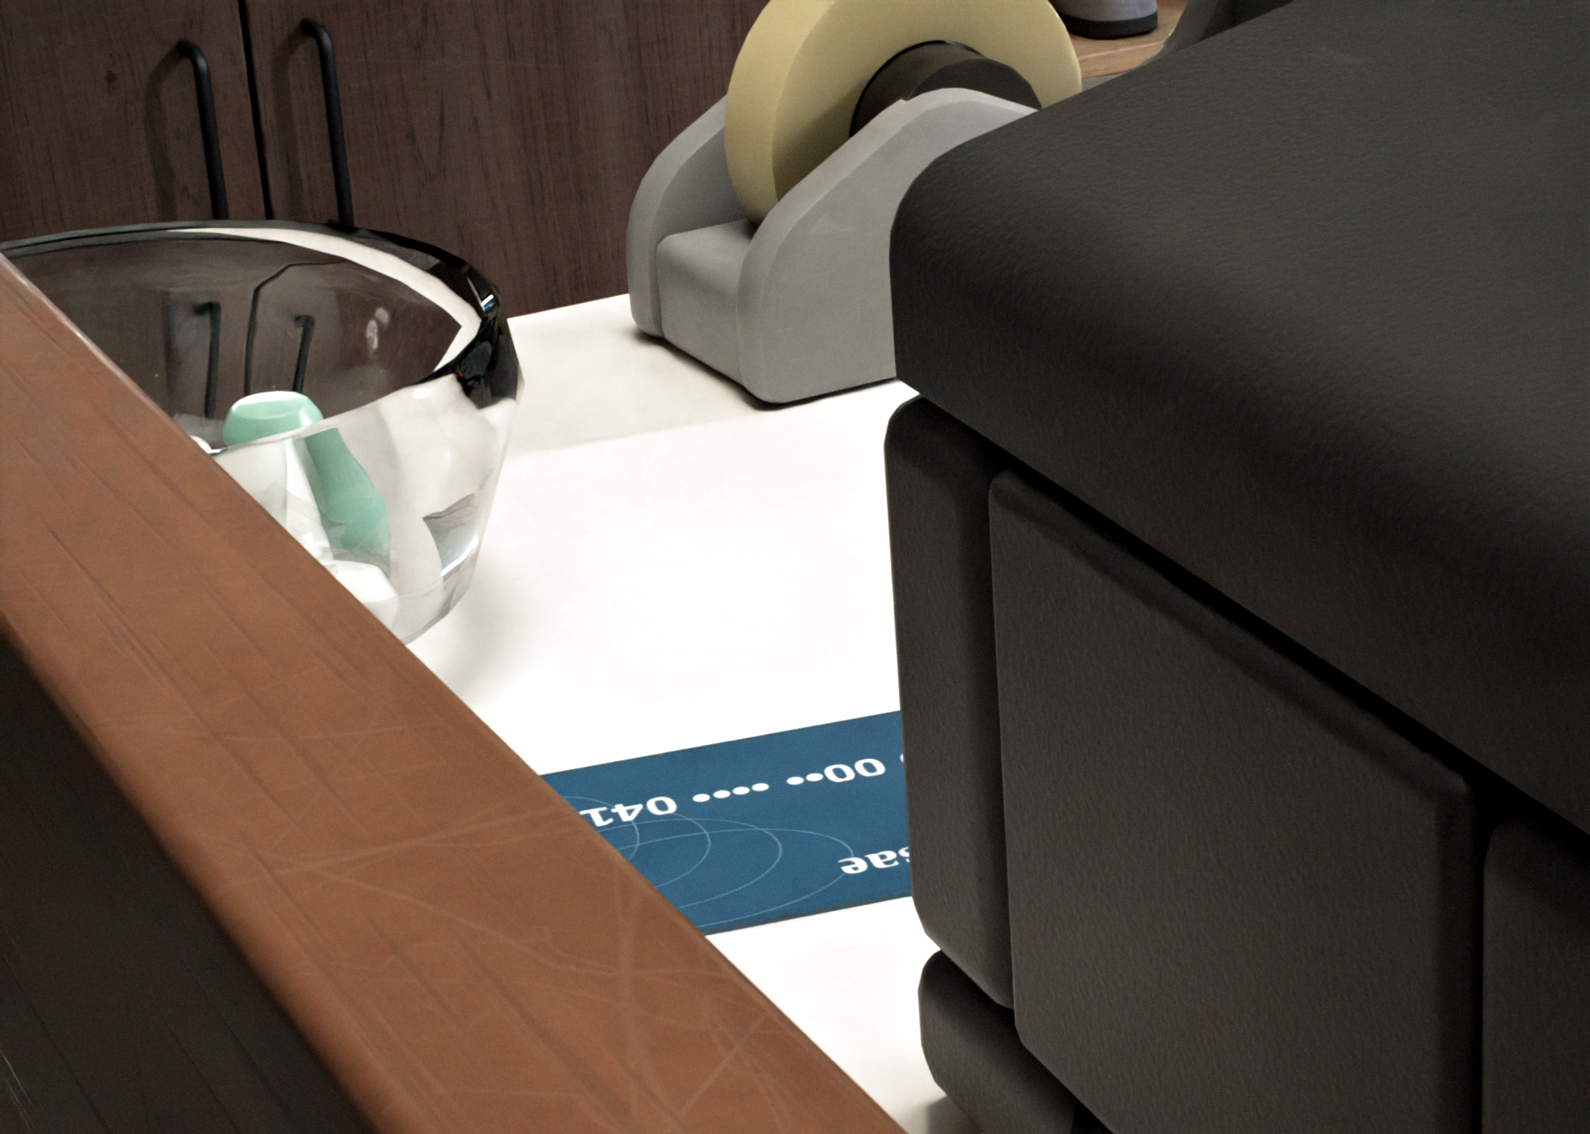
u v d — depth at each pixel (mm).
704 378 652
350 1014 203
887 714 508
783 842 473
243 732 240
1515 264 304
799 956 446
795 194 626
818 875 464
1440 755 284
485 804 227
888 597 551
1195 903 327
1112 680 334
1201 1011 331
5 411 305
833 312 630
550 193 2311
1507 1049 279
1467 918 284
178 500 282
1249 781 311
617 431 628
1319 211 326
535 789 229
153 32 2160
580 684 528
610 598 558
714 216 666
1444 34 357
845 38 636
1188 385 313
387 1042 200
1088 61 2603
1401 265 311
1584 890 266
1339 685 298
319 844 224
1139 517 325
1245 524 306
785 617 546
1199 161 345
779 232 623
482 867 219
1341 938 301
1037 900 362
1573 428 275
